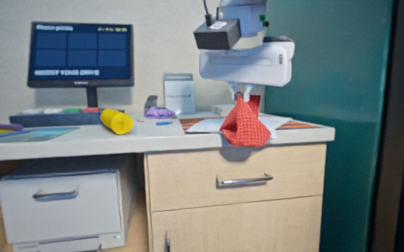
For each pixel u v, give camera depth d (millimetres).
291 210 580
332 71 632
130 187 818
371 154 522
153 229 526
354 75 559
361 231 558
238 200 551
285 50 387
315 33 696
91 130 577
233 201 549
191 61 1061
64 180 603
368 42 517
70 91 996
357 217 569
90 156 781
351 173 581
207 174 528
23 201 594
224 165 531
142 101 1052
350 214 590
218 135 492
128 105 1044
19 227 602
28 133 531
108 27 846
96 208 628
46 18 939
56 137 490
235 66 445
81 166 673
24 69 954
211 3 1036
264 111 1083
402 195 462
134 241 712
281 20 892
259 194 558
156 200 517
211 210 543
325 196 682
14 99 965
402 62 445
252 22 380
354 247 582
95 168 652
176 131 536
